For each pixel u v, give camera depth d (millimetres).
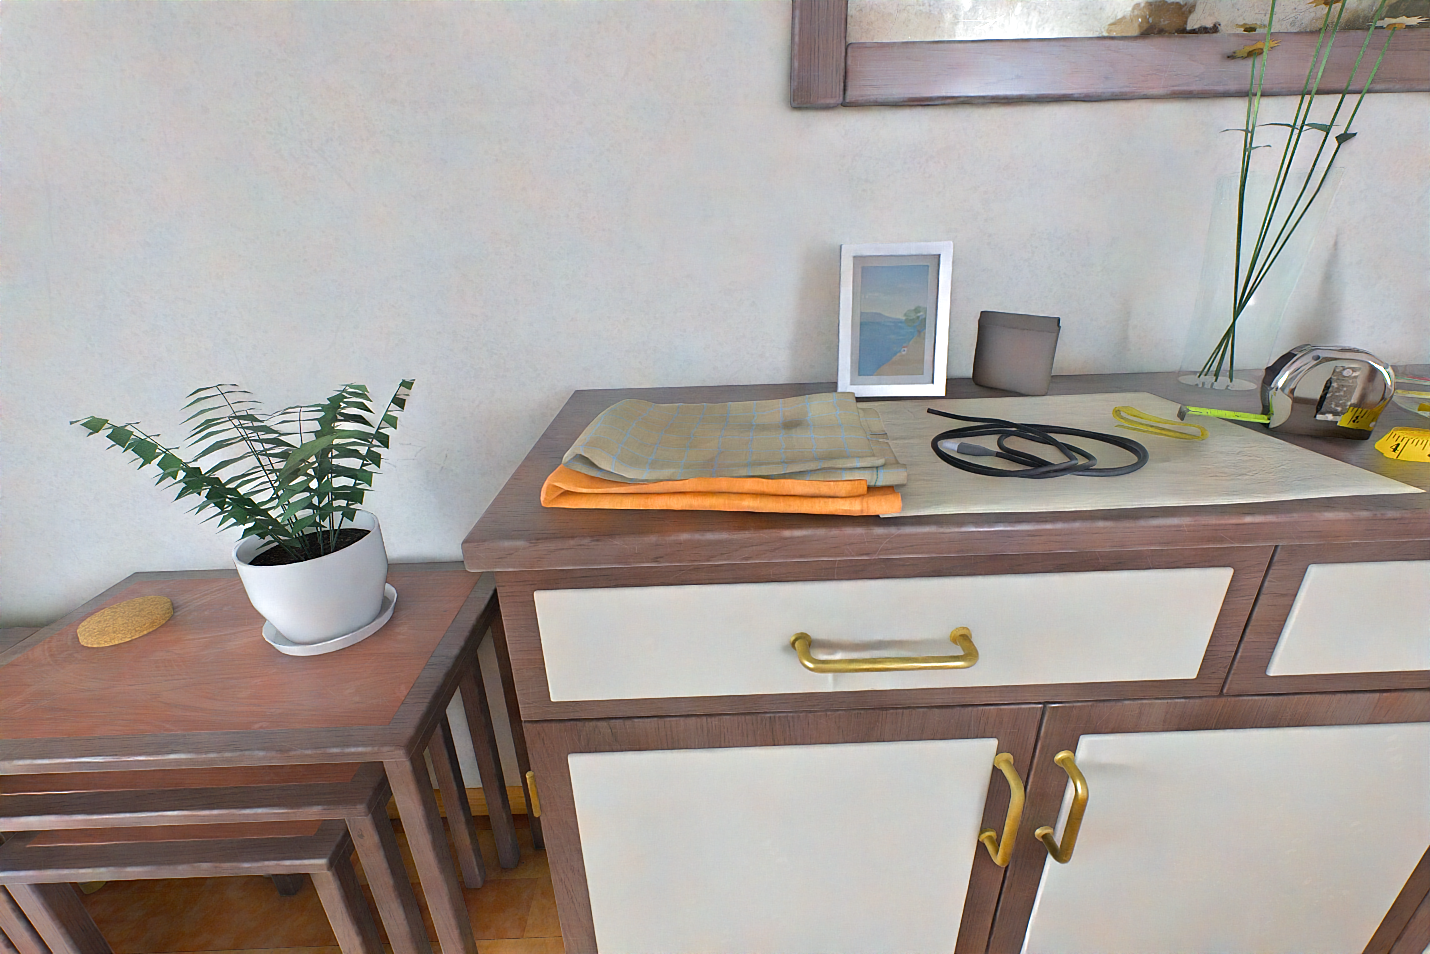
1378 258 815
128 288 794
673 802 548
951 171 763
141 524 925
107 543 936
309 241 778
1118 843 582
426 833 640
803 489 448
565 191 762
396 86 715
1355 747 541
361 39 697
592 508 474
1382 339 857
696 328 830
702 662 489
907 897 606
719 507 457
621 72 715
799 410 621
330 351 831
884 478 465
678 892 595
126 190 751
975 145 752
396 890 665
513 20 693
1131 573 466
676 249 791
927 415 669
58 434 868
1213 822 574
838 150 751
